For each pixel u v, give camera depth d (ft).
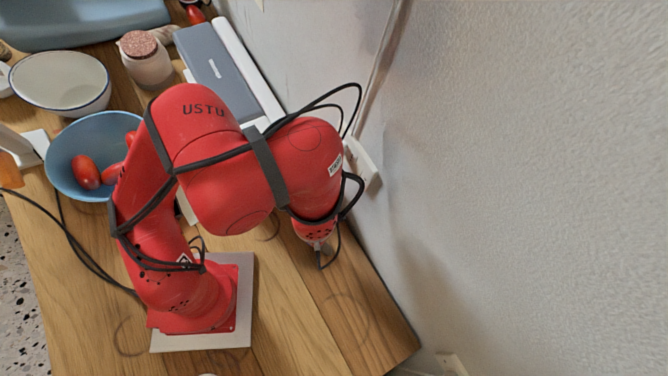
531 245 1.110
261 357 2.183
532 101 0.894
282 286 2.365
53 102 2.695
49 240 2.337
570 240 0.978
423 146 1.385
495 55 0.930
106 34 2.897
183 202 2.525
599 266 0.944
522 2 0.818
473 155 1.163
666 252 0.818
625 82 0.728
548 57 0.816
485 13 0.904
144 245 1.438
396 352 2.275
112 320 2.182
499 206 1.159
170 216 1.573
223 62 2.758
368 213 2.208
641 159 0.763
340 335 2.280
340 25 1.545
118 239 1.424
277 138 1.066
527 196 1.039
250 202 1.022
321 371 2.186
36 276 2.249
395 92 1.396
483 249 1.334
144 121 1.175
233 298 2.126
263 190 1.032
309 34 1.855
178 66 3.012
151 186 1.421
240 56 2.800
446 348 2.047
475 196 1.243
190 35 2.833
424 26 1.108
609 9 0.710
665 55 0.684
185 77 2.973
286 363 2.184
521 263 1.185
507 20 0.862
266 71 2.843
